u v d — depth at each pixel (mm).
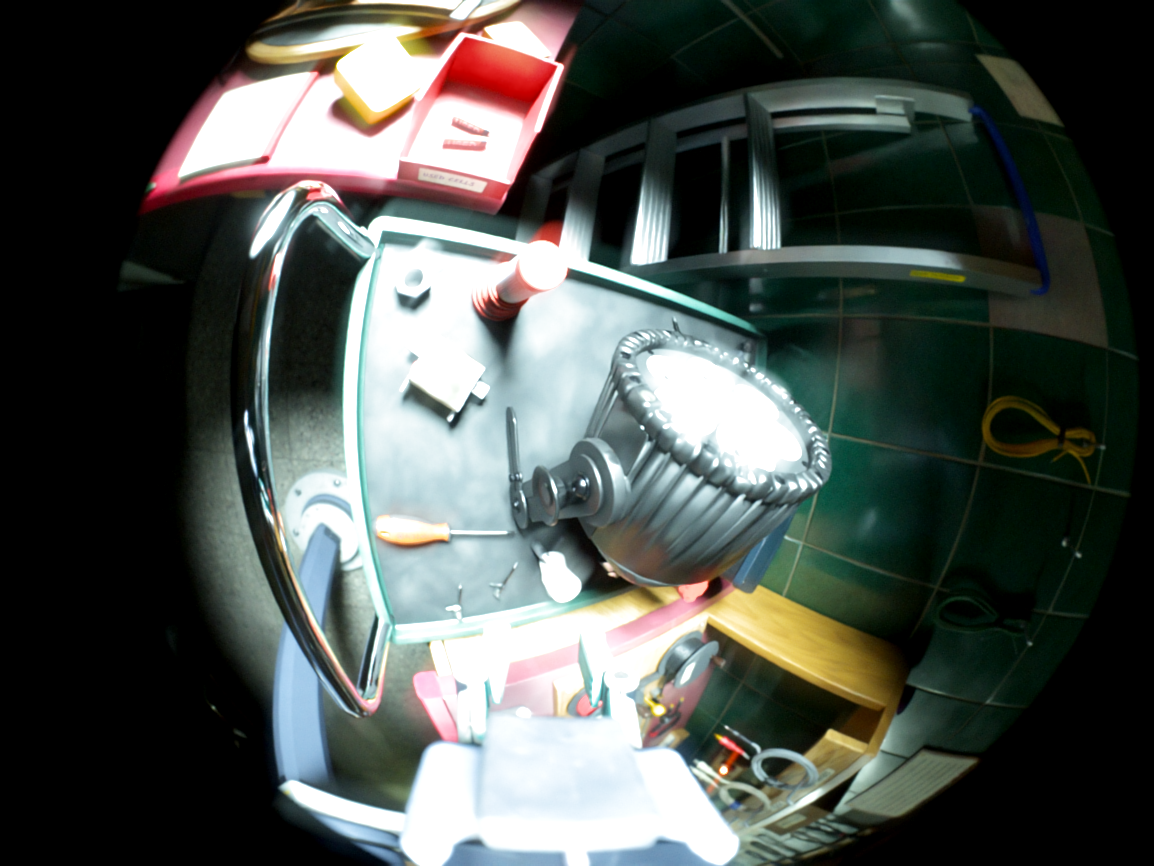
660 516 161
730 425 187
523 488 272
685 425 147
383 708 708
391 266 208
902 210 325
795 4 210
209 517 338
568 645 339
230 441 442
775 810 133
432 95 150
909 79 204
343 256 650
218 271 334
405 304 222
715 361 267
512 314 269
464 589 277
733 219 616
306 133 106
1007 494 193
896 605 305
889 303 370
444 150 194
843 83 259
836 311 448
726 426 185
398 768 625
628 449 163
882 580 339
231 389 61
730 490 138
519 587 318
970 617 185
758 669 478
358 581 746
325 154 128
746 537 161
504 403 290
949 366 293
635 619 410
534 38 180
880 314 385
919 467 325
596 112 750
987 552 200
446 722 194
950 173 228
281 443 584
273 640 429
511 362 289
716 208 654
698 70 521
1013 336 196
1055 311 118
